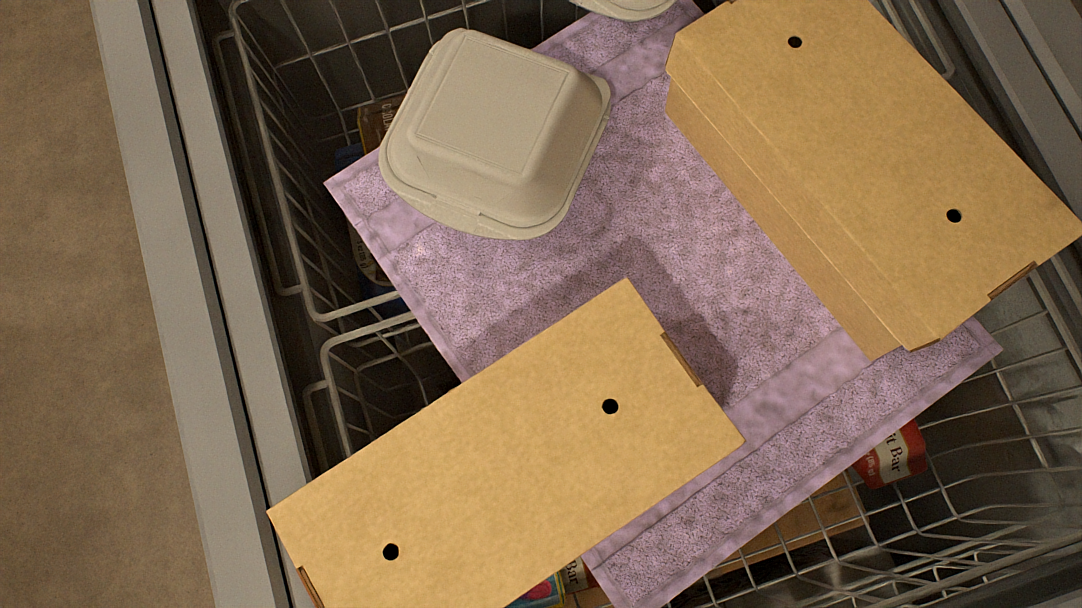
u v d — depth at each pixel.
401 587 0.399
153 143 0.564
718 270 0.526
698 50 0.469
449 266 0.535
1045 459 0.652
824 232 0.456
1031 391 0.640
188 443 0.505
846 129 0.451
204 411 0.511
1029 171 0.440
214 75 0.634
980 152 0.444
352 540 0.406
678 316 0.519
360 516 0.409
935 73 0.459
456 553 0.401
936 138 0.447
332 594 0.400
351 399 0.730
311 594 0.400
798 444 0.494
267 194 0.609
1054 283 0.558
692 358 0.511
